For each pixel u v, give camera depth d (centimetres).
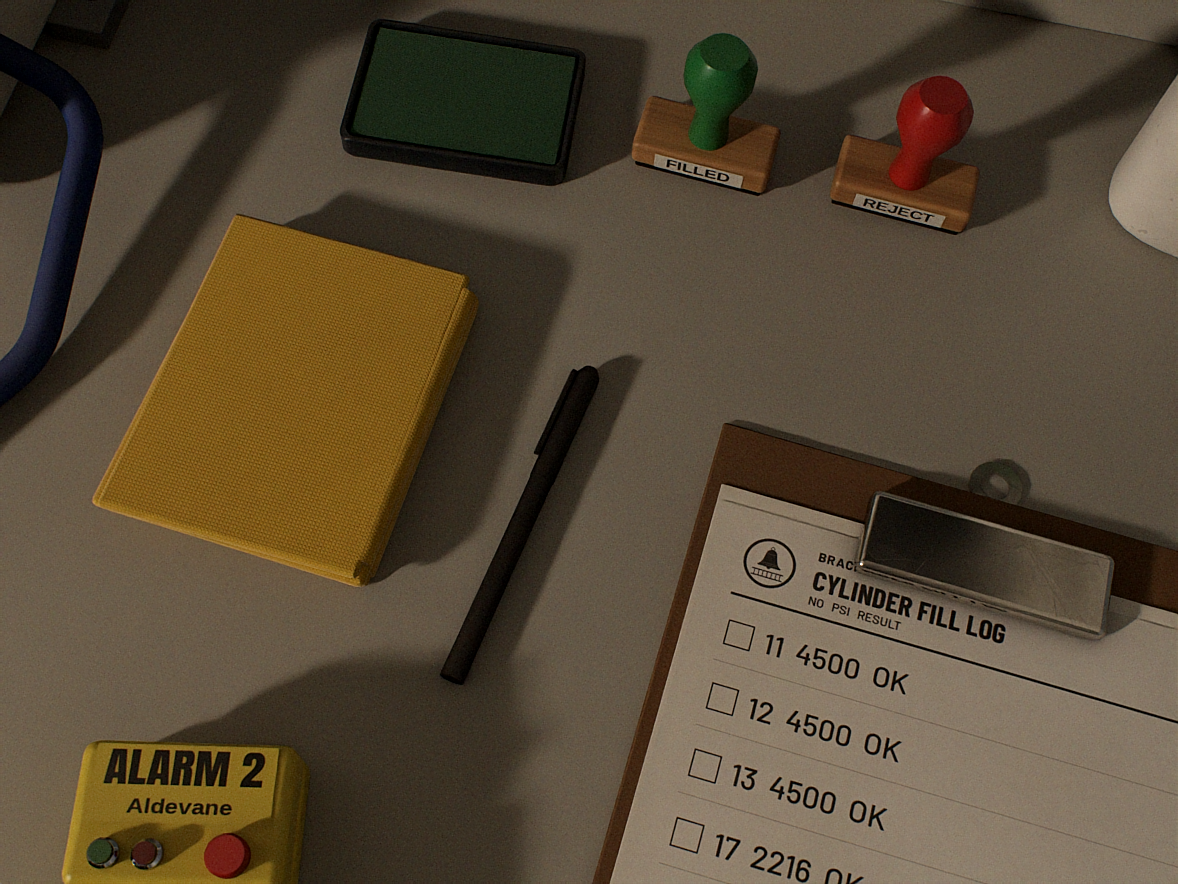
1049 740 50.6
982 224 60.6
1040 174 61.9
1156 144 56.3
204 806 44.6
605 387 56.0
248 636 50.7
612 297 57.8
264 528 50.4
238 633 50.7
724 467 54.5
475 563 52.5
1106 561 52.8
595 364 56.4
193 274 56.9
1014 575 52.3
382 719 49.7
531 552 52.8
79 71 60.8
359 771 48.9
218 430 51.9
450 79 60.4
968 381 57.2
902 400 56.6
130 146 59.4
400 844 48.0
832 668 51.2
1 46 55.6
